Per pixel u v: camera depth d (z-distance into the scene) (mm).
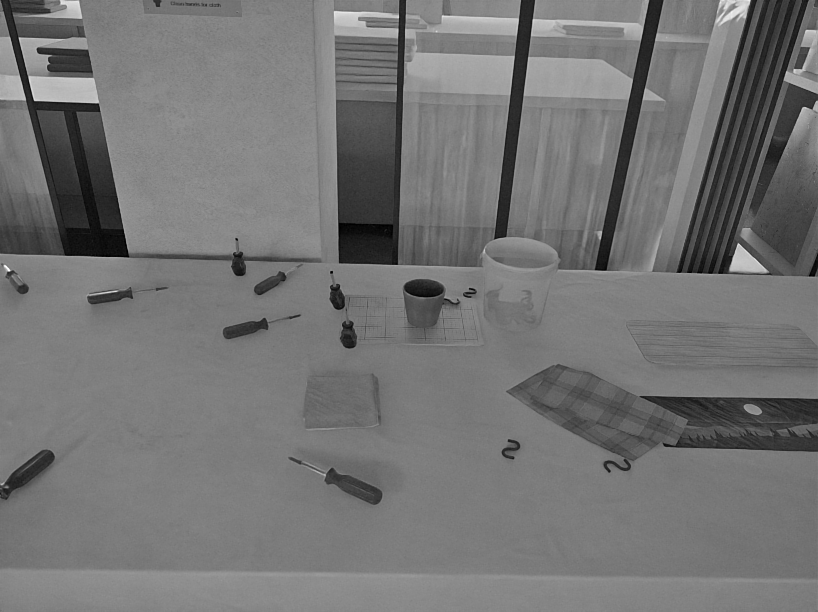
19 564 1021
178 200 1942
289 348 1568
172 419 1331
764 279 1989
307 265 1954
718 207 2179
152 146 1859
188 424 1319
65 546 1054
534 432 1337
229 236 2002
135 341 1569
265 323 1619
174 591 1040
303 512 1132
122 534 1078
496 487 1203
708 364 1572
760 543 1112
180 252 2027
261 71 1761
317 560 1048
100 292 1712
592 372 1532
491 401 1420
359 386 1427
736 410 1424
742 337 1683
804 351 1636
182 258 2038
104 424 1309
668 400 1446
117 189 1922
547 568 1051
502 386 1469
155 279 1844
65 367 1468
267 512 1129
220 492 1166
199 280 1849
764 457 1298
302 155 1879
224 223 1981
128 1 1671
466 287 1872
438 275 1930
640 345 1631
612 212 2297
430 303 1614
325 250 2146
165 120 1823
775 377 1543
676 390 1481
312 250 2030
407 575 1034
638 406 1409
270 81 1774
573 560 1067
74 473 1193
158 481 1184
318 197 1944
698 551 1092
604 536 1112
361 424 1328
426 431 1327
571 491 1201
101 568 1020
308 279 1877
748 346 1646
